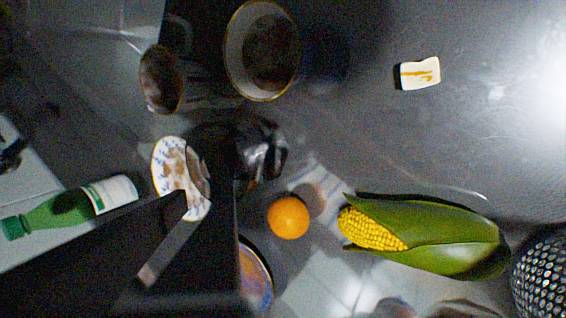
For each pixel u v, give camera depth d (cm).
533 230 22.1
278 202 30.9
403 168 26.2
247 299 5.0
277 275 39.5
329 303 35.8
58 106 62.7
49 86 62.4
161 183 46.0
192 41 35.9
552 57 18.8
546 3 18.2
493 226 20.8
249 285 42.6
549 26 18.5
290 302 39.7
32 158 54.6
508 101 20.7
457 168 23.8
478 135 22.3
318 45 27.3
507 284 24.2
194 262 7.3
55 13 69.4
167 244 51.2
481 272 20.0
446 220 21.4
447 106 22.9
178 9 35.7
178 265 7.2
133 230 10.7
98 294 8.6
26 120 58.1
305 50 23.5
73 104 58.5
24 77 67.9
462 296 26.5
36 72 64.0
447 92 22.7
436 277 27.4
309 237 34.5
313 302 37.3
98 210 43.5
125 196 47.2
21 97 62.4
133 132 54.7
